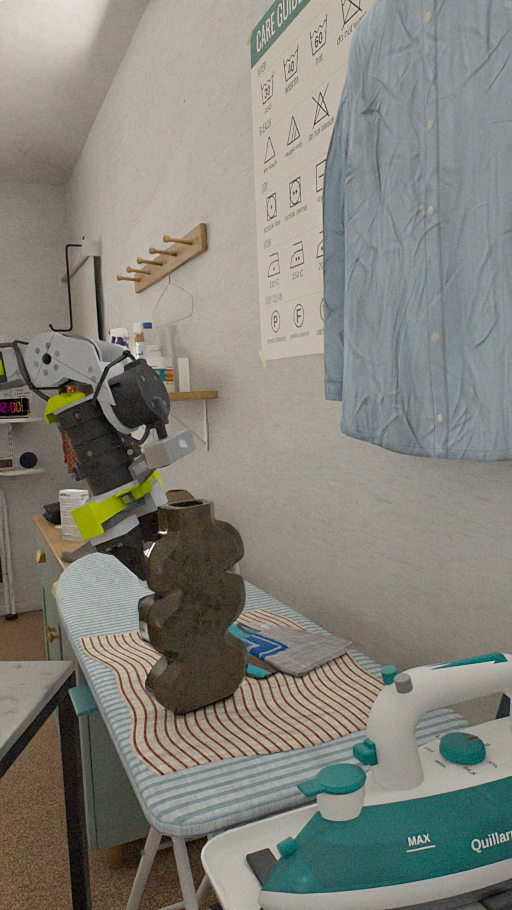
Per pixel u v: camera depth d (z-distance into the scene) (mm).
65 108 2898
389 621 1140
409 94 819
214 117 1698
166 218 2143
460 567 961
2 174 3702
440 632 1014
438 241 791
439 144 779
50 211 3927
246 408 1651
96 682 877
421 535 1039
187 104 1877
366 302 938
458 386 791
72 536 2036
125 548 711
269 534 1580
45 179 3817
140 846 1884
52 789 2178
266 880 534
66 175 3764
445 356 801
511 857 538
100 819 1732
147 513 777
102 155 2947
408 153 829
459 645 976
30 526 4012
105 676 891
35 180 3827
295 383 1396
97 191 3106
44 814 2048
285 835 594
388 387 904
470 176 742
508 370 698
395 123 847
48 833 1957
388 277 891
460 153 752
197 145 1828
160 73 2084
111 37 2342
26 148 3337
